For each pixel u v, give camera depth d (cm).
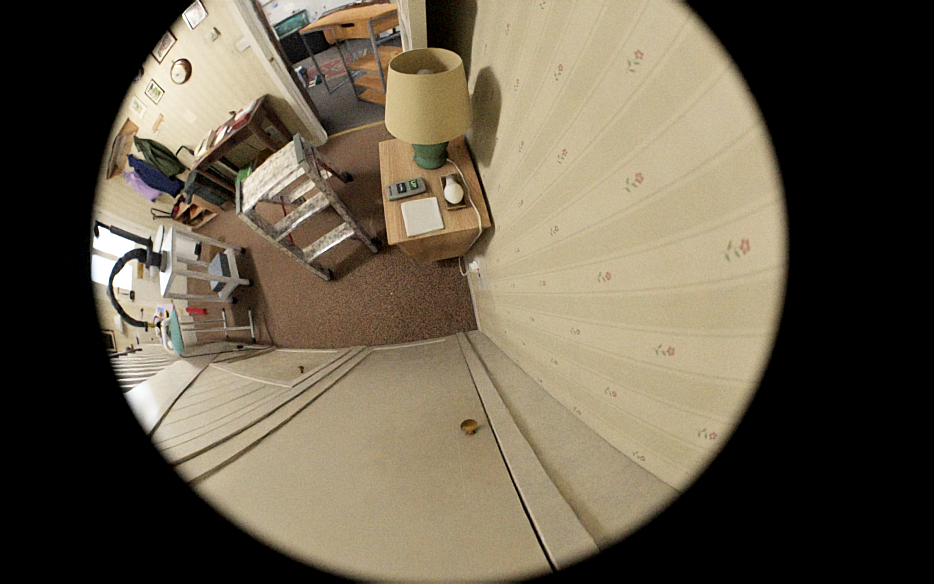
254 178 62.8
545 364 37.2
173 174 63.3
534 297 41.2
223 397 26.2
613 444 11.3
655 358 10.3
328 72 187.9
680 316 8.2
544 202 31.2
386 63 118.1
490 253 71.6
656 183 10.1
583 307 24.3
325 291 126.2
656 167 9.6
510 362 59.8
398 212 59.7
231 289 104.8
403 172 62.7
